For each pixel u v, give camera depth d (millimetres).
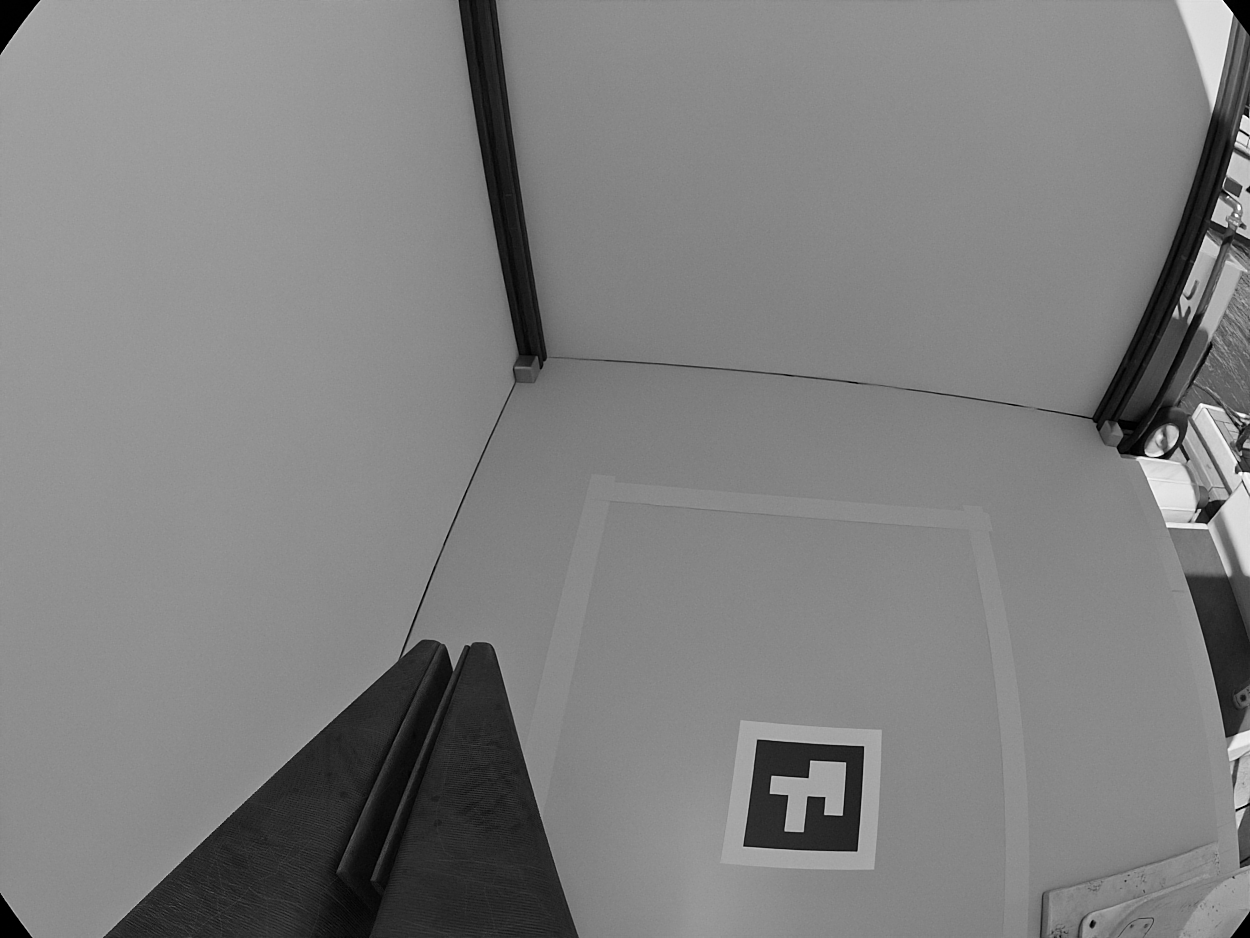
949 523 397
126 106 105
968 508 405
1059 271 371
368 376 293
